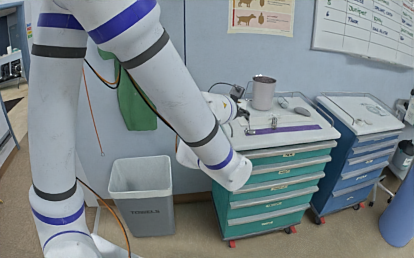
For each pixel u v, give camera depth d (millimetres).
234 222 1296
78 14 231
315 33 1282
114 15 239
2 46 5668
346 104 1422
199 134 460
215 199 1654
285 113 1264
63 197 421
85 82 1175
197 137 465
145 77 337
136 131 1473
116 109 1363
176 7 1103
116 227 1631
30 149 364
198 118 433
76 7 220
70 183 437
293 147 1063
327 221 1660
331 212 1561
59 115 358
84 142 1441
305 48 1349
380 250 1289
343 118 1238
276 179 1194
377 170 1430
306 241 1519
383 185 1939
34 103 326
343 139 1268
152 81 344
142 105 1300
